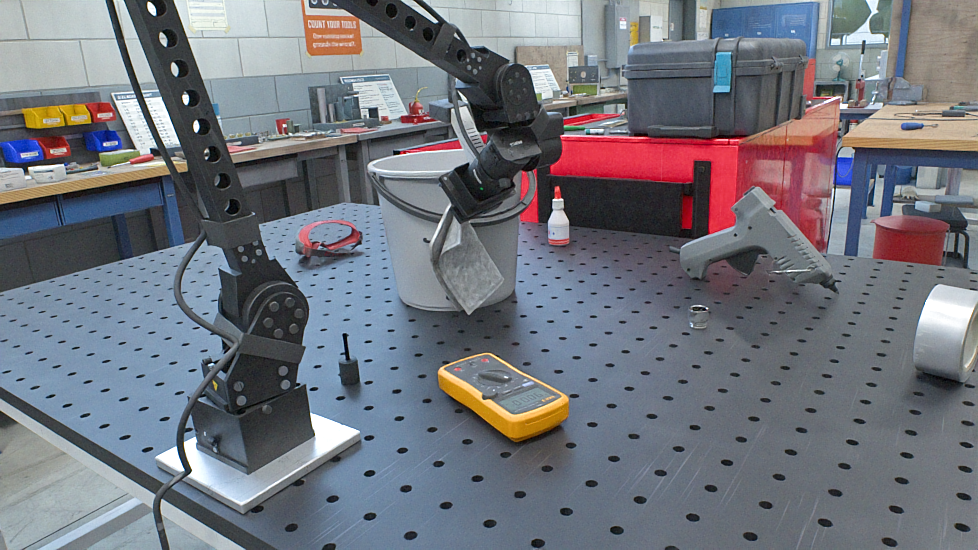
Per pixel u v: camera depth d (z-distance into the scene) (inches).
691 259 48.59
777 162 73.21
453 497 25.73
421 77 186.80
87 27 114.37
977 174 251.13
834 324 39.84
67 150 107.71
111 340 43.16
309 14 152.68
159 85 24.14
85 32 114.22
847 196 224.15
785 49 64.96
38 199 91.60
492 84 33.51
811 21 350.28
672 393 32.77
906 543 21.93
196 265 59.64
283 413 28.00
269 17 144.18
